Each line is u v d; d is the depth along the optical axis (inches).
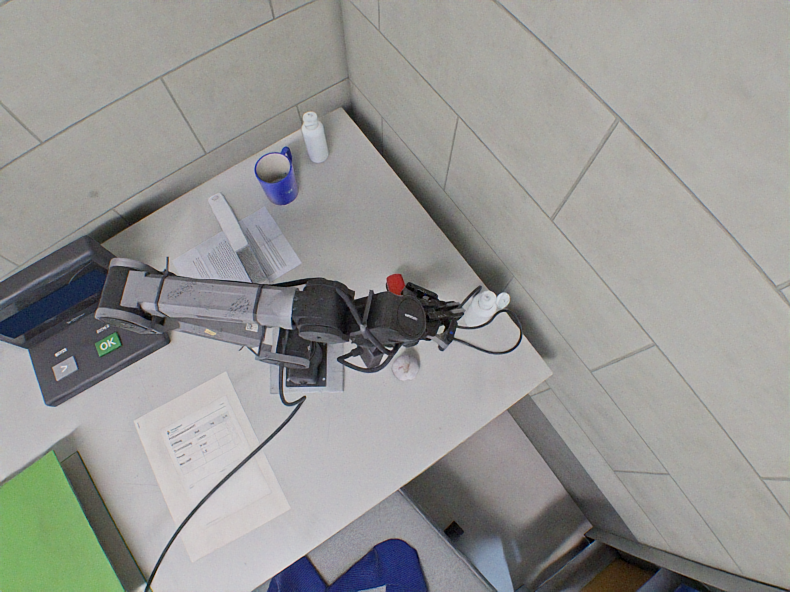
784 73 12.97
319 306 22.70
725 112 15.51
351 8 35.93
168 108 35.64
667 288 23.42
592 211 25.34
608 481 45.74
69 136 32.08
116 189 38.98
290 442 34.81
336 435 35.02
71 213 37.89
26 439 34.44
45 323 33.51
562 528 59.34
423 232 40.35
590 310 31.28
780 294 17.51
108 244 39.80
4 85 26.18
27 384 35.82
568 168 25.05
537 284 35.94
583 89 20.84
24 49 25.30
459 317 30.96
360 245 39.91
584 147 23.03
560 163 25.40
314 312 22.62
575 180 25.12
